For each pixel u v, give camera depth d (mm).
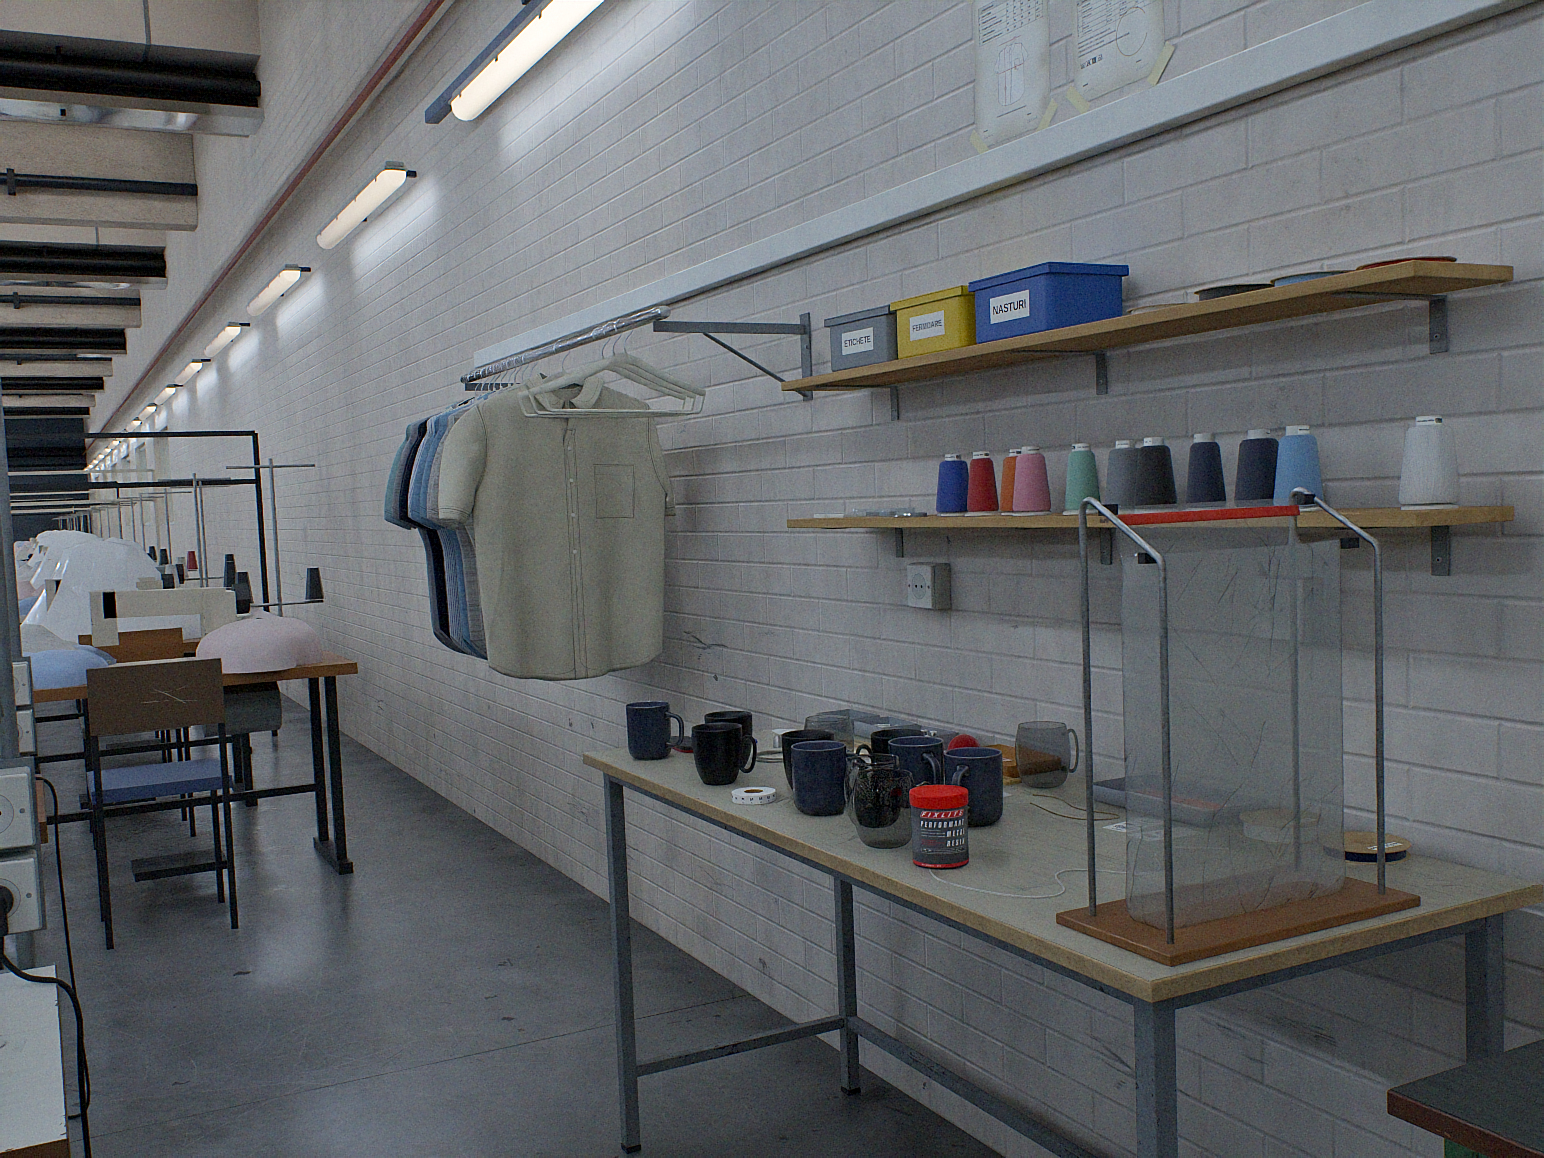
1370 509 1782
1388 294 1729
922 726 2790
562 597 3601
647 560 3687
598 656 3658
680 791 2400
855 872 1890
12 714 1695
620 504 3695
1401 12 1764
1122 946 1494
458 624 4038
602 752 2809
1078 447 2231
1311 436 1831
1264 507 1626
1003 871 1816
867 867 1866
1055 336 2145
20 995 1616
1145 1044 1451
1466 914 1604
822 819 2149
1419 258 1666
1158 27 2185
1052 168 2414
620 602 3717
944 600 2776
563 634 3606
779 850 2154
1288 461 1833
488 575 3519
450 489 3467
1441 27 1732
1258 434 1923
